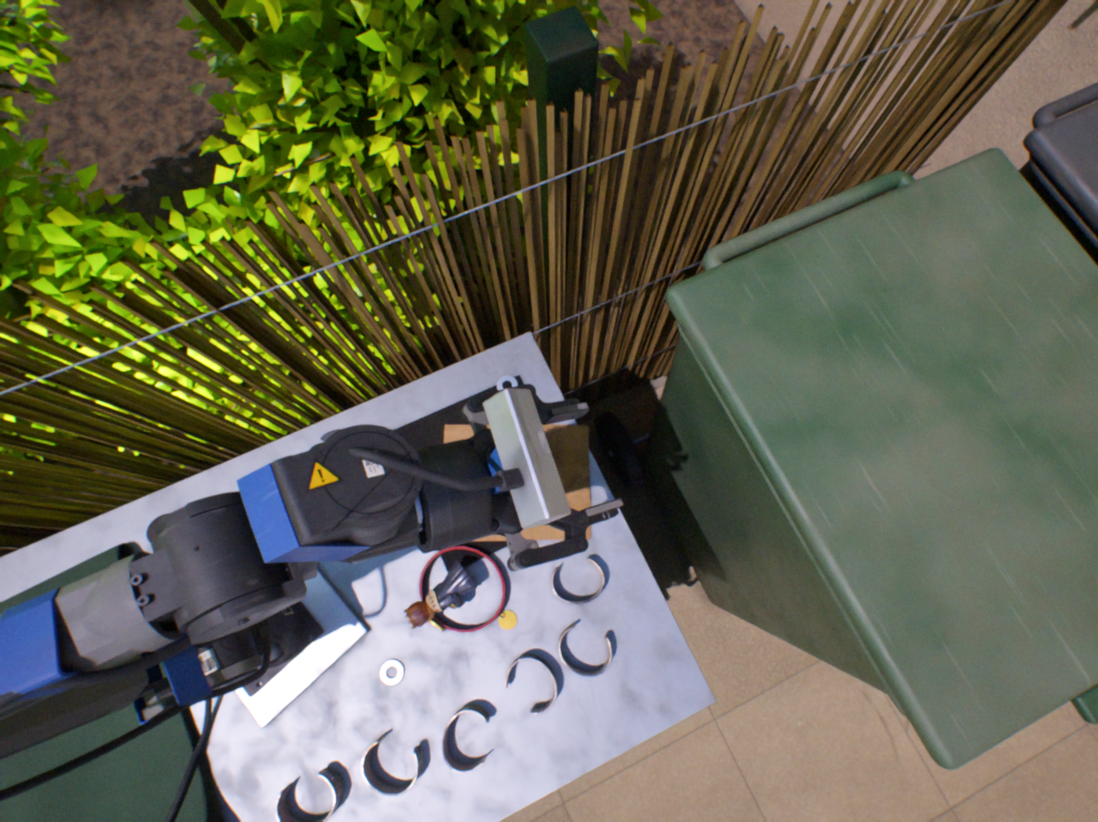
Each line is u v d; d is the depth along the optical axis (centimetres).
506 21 72.4
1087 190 70.3
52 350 49.4
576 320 95.2
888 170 96.3
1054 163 72.1
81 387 55.2
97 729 60.8
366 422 72.2
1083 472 59.9
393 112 75.5
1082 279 66.5
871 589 56.0
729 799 129.2
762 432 60.4
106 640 29.5
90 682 29.3
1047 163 72.7
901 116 81.3
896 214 68.5
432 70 71.0
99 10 190.7
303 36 70.7
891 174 75.3
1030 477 59.6
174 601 30.0
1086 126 72.8
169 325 52.7
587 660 64.8
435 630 65.4
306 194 85.6
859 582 56.2
